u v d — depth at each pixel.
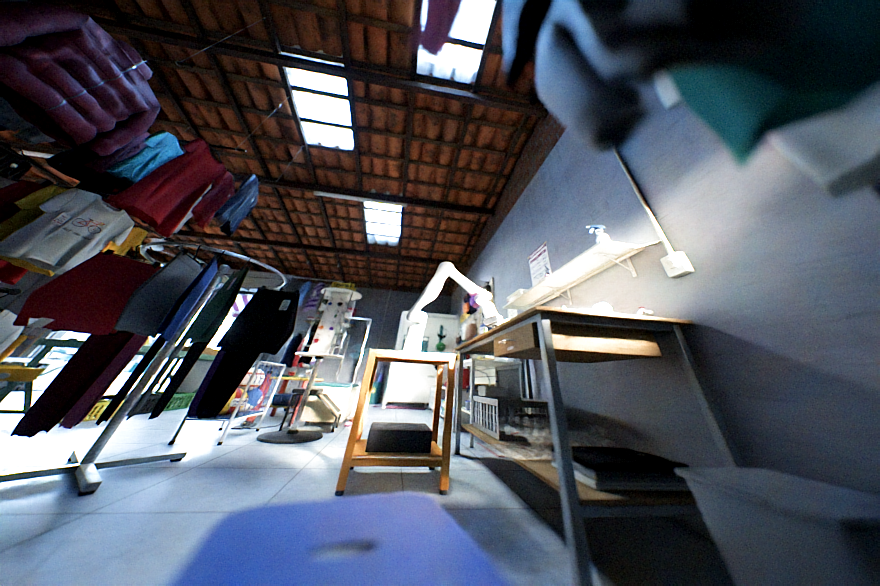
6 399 2.891
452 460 1.451
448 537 0.287
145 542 0.636
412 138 3.005
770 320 0.745
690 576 0.615
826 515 0.400
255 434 1.831
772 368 0.724
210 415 1.355
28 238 1.242
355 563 0.239
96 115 1.275
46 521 0.700
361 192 3.641
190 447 1.442
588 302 1.508
